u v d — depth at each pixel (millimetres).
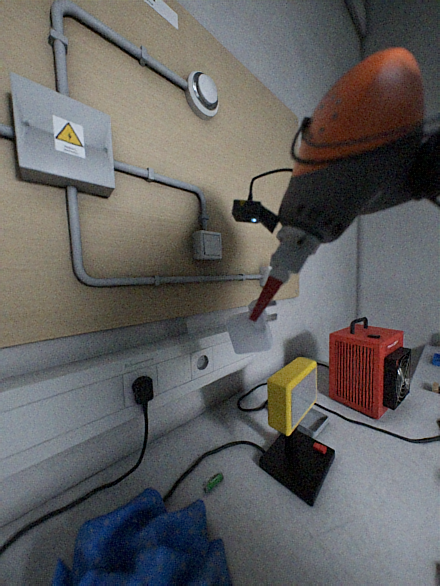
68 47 357
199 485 390
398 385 531
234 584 262
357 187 233
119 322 427
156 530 275
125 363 393
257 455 451
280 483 388
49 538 317
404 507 341
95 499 372
